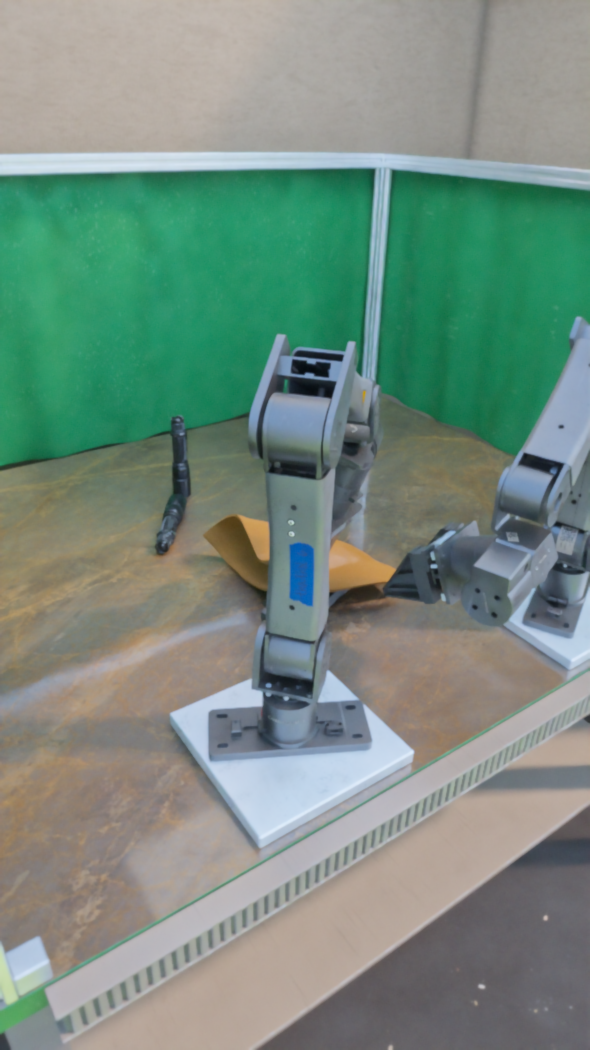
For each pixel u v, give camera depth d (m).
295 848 0.739
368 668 0.982
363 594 1.134
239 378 1.748
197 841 0.740
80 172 1.305
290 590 0.749
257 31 1.464
